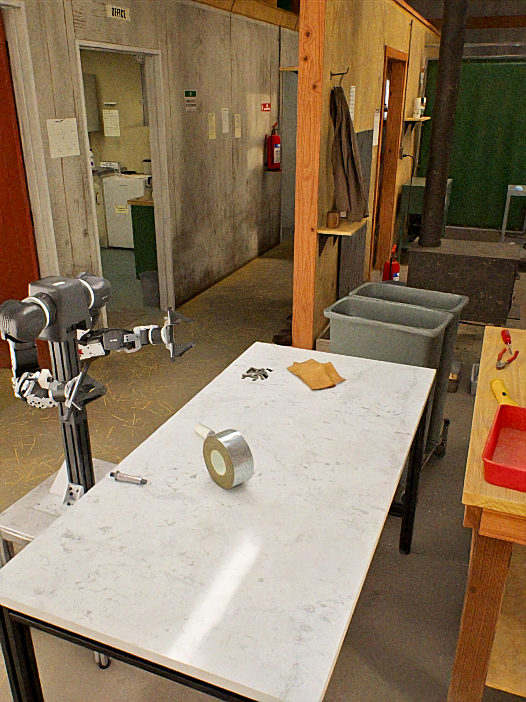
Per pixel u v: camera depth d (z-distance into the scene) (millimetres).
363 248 5115
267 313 5301
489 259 4232
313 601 1213
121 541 1375
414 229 8396
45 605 1202
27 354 1717
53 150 3656
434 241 4480
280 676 1056
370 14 4297
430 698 1924
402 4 5251
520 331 2490
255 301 5623
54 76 3579
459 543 2590
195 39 5053
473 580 1625
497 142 6769
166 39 4643
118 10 4047
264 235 7230
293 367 2221
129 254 7271
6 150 3563
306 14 3309
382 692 1943
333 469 1641
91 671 2012
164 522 1437
